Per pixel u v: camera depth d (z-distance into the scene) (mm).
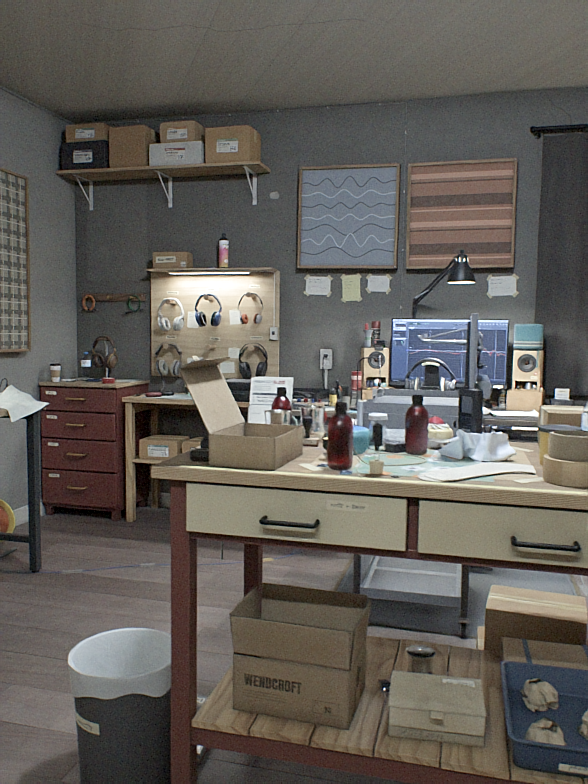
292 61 3353
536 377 3584
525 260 3797
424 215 3852
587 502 1248
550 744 1341
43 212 4143
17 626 2655
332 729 1494
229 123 4157
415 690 1521
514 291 3823
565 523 1272
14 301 3816
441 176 3814
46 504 4214
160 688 1630
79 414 4083
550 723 1420
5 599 2916
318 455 1609
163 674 1632
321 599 1687
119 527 3989
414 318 3718
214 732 1519
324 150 4026
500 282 3838
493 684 1695
